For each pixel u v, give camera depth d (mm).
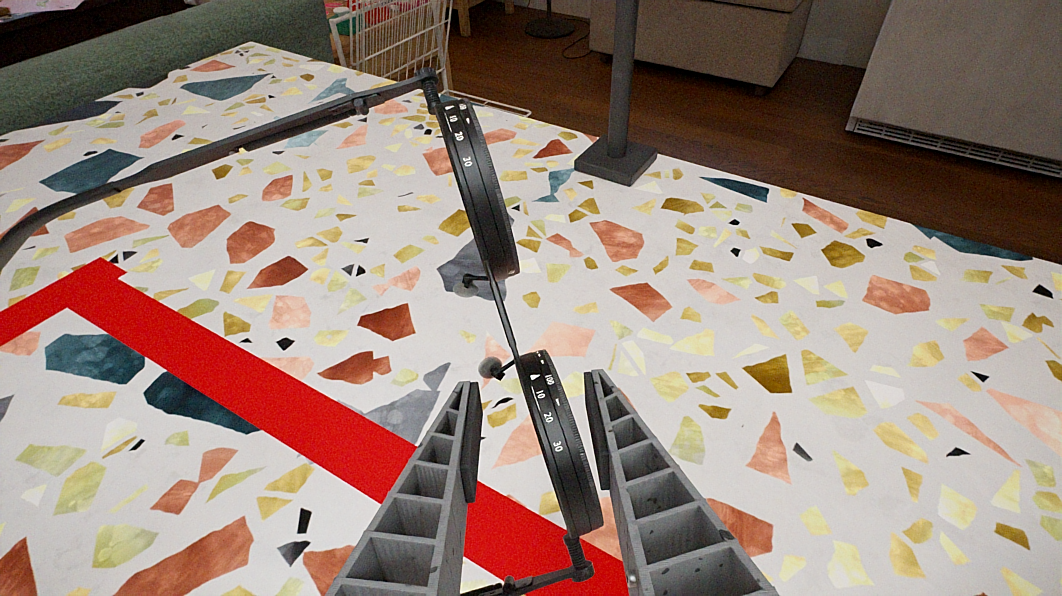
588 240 471
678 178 537
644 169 541
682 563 89
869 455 328
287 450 333
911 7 1902
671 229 481
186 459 329
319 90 681
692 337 394
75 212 506
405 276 441
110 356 386
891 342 389
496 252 134
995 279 433
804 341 390
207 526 301
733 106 2509
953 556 287
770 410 350
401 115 633
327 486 317
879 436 337
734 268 445
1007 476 318
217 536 297
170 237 479
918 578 279
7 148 588
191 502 311
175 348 390
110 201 518
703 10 2440
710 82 2688
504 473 321
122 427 345
